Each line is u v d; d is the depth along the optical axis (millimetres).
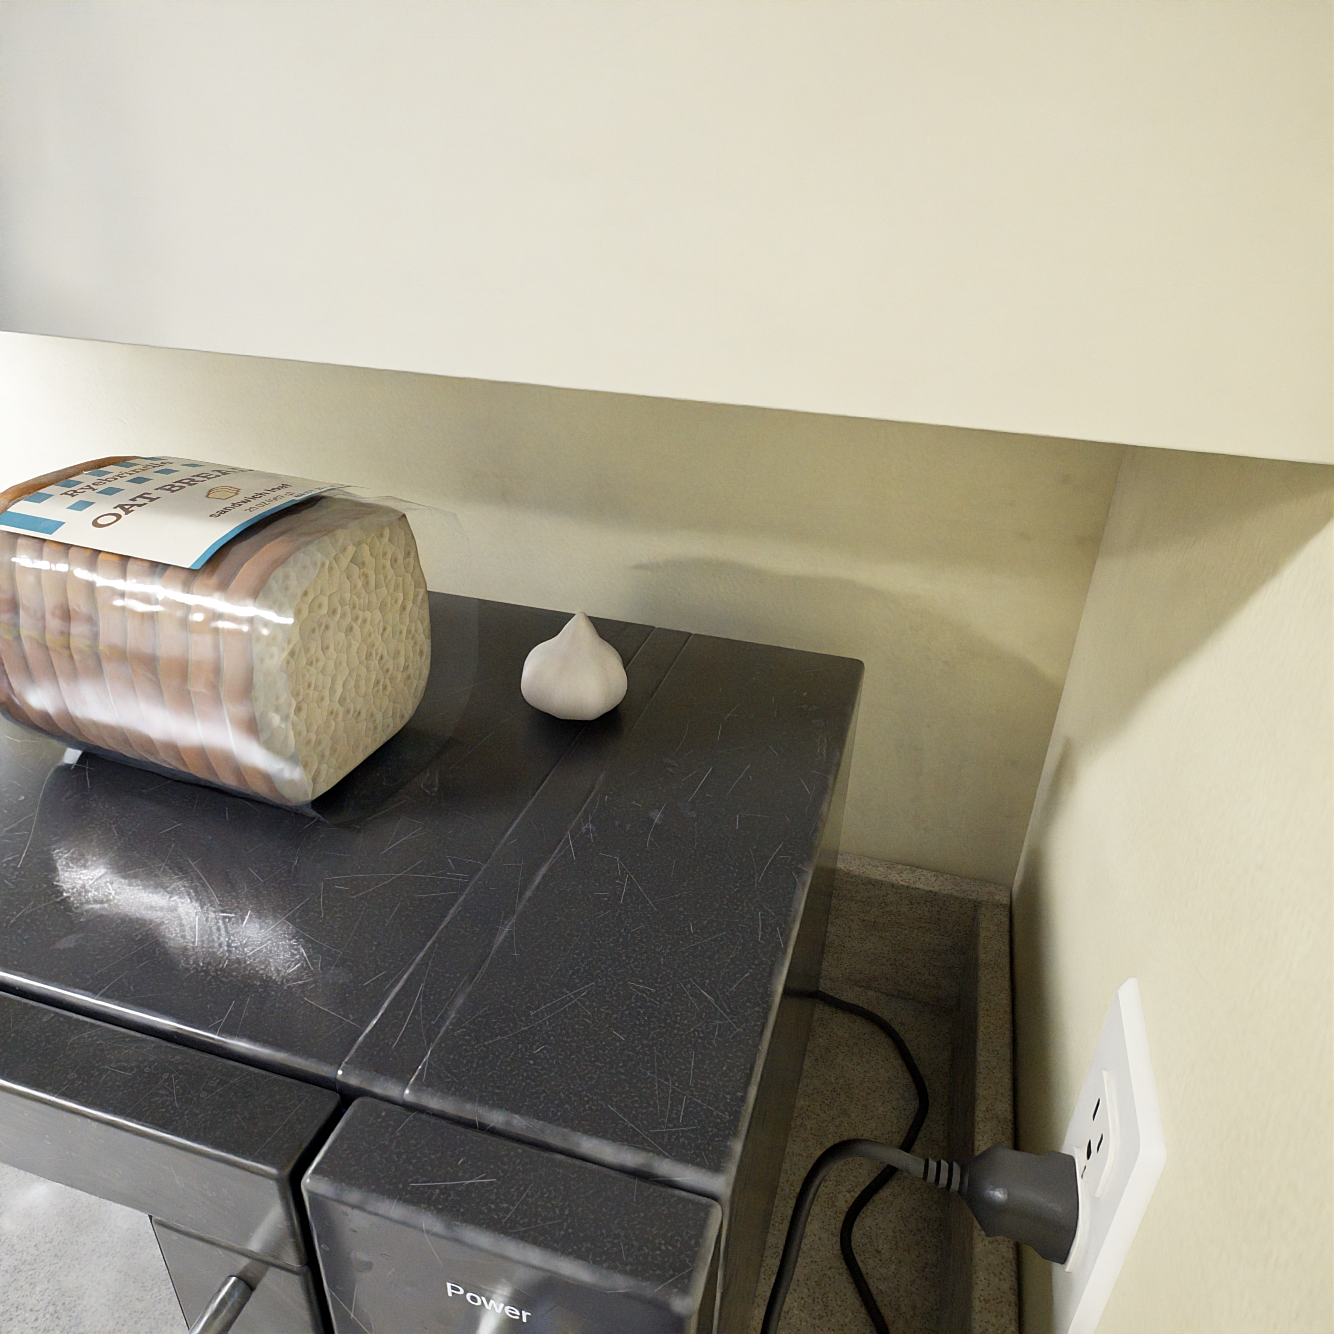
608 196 222
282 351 263
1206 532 324
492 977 321
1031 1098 457
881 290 214
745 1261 360
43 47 244
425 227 237
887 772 620
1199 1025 255
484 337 245
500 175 227
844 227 211
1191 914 275
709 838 389
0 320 285
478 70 218
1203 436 209
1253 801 243
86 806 394
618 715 470
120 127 248
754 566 583
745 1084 288
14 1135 293
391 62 222
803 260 216
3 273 278
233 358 622
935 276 210
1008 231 202
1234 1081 226
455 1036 299
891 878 632
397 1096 283
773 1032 310
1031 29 186
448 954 329
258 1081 285
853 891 643
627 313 232
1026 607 547
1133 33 182
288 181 242
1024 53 188
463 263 238
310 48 226
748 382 231
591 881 364
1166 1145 264
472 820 394
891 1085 610
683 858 378
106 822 386
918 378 220
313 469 642
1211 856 267
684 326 230
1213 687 290
